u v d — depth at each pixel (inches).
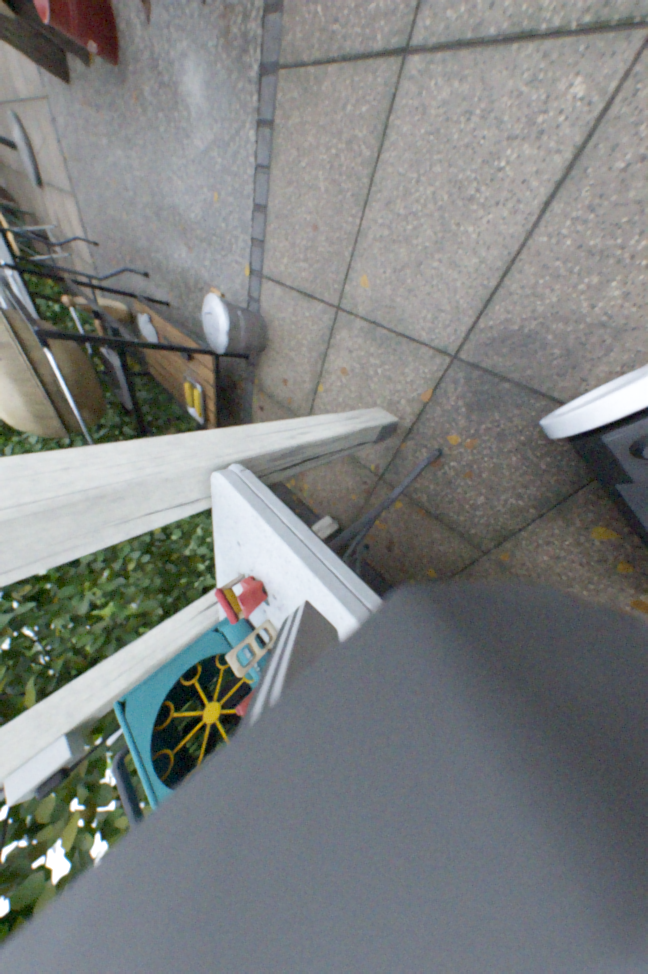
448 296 24.58
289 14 24.80
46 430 36.16
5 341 29.24
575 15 15.26
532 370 22.46
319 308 34.84
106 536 10.57
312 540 10.09
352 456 41.18
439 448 30.76
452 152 20.83
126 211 61.25
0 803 23.67
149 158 47.79
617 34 14.64
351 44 22.55
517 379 23.39
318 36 23.92
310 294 34.98
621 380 18.25
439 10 18.61
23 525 8.00
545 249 19.40
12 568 8.60
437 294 25.12
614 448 15.65
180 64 35.44
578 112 16.37
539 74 16.81
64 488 8.81
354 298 30.99
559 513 25.03
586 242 18.02
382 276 27.92
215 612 28.85
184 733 15.91
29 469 8.93
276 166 31.45
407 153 22.73
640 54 14.50
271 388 48.59
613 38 14.75
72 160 71.27
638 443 14.61
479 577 33.58
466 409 27.19
